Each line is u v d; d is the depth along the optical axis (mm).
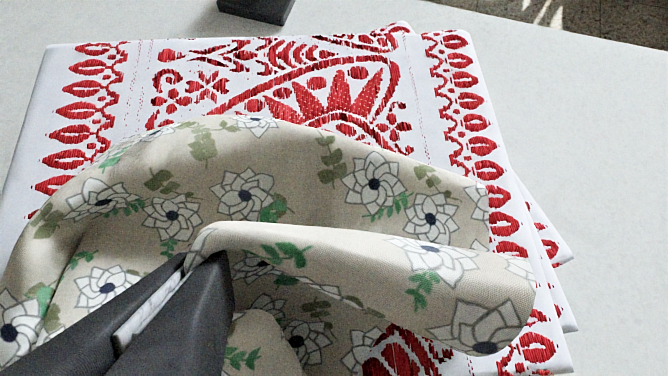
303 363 154
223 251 92
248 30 362
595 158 315
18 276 142
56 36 353
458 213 179
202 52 220
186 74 213
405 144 200
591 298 271
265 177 173
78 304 148
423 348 159
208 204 175
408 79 218
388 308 93
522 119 329
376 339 156
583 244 286
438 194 178
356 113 207
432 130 205
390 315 95
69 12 365
